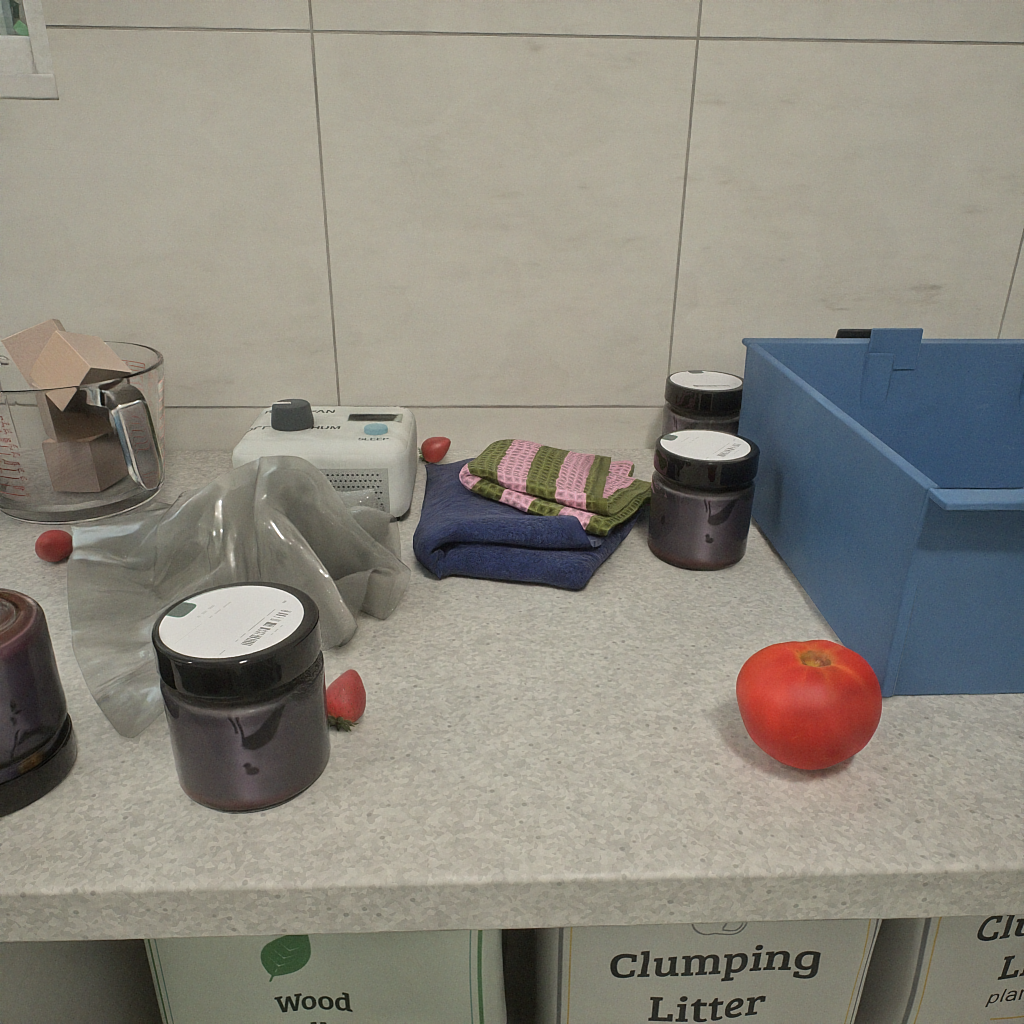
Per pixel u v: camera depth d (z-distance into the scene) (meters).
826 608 0.526
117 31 0.663
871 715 0.387
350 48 0.675
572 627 0.527
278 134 0.697
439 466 0.734
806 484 0.556
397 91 0.688
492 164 0.713
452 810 0.385
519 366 0.784
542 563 0.562
